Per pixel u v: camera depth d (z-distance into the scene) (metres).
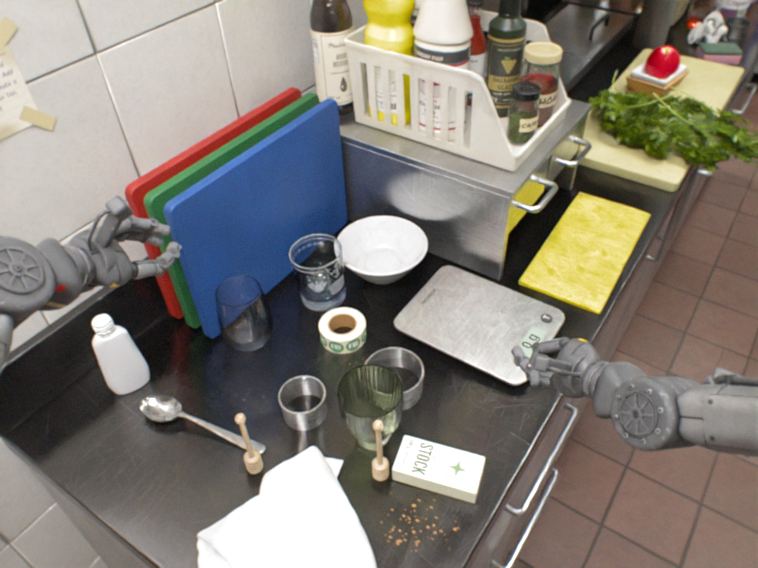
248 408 0.862
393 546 0.716
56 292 0.473
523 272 1.051
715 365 2.053
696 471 1.776
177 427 0.842
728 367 2.045
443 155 0.993
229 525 0.716
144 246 0.885
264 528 0.719
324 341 0.930
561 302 0.997
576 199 1.191
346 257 1.031
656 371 2.042
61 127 0.766
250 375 0.904
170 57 0.860
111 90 0.804
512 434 0.821
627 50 1.695
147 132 0.874
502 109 1.055
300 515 0.726
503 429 0.827
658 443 0.491
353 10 1.156
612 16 1.784
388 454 0.804
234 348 0.943
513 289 1.022
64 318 0.859
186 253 0.834
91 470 0.798
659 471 1.779
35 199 0.772
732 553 1.605
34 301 0.436
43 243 0.472
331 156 1.033
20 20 0.681
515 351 0.670
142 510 0.756
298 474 0.747
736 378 0.478
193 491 0.773
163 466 0.799
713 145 1.239
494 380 0.886
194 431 0.837
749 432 0.440
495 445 0.809
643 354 2.096
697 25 1.707
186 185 0.841
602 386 0.546
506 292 0.991
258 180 0.902
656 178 1.211
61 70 0.741
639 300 1.978
